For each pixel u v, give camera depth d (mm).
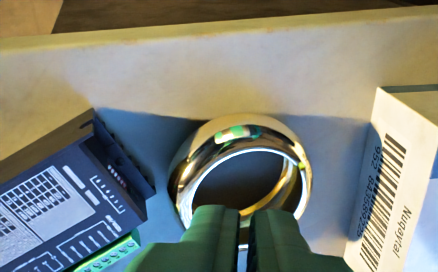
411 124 232
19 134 219
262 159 263
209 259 73
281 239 89
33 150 212
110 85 219
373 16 246
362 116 268
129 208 221
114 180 214
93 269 233
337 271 73
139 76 221
